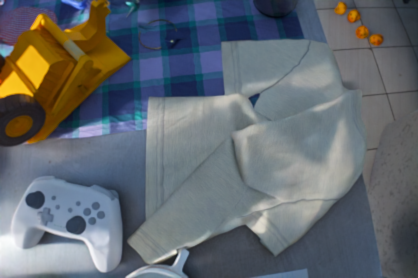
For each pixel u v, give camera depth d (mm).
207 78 383
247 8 413
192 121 364
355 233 327
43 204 301
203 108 368
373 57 1398
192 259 322
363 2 1496
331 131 349
